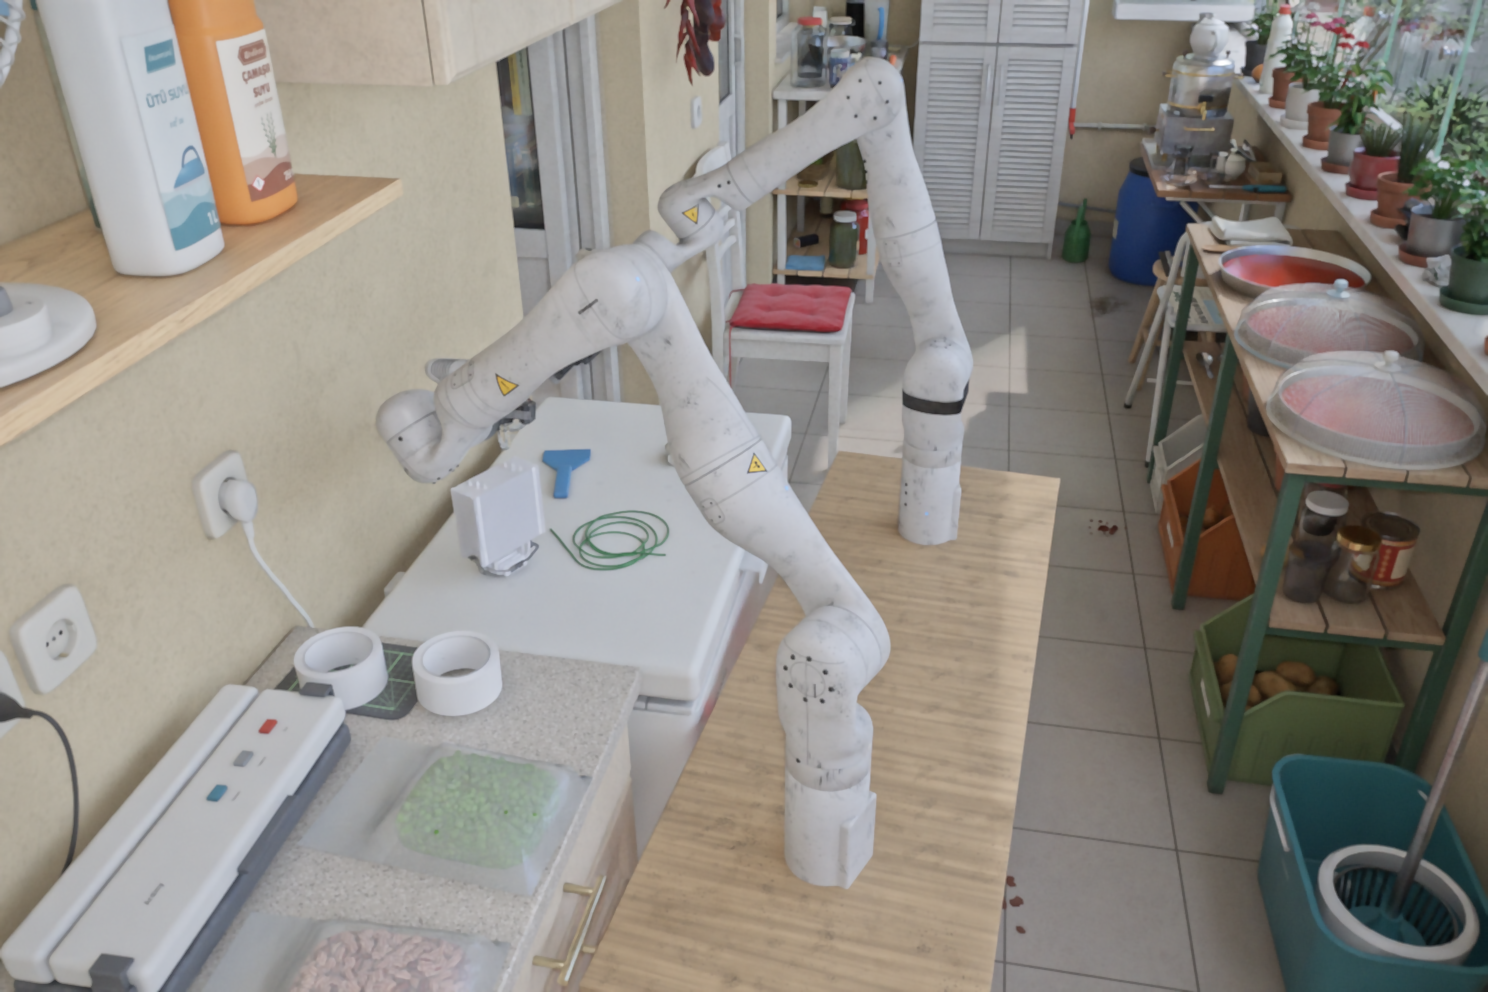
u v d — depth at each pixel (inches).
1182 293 130.11
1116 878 89.62
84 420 44.92
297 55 47.11
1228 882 89.16
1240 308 106.16
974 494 80.32
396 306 68.58
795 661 45.72
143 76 34.43
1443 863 80.63
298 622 61.17
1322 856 90.28
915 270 67.22
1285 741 95.42
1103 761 100.67
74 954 39.69
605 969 47.54
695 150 136.42
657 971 47.43
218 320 52.41
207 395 52.11
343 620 65.76
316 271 59.88
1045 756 101.29
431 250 72.35
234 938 43.67
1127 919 86.30
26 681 43.22
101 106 34.35
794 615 68.42
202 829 44.55
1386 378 82.72
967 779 56.65
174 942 40.42
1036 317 189.27
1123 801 96.58
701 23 118.50
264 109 41.06
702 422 45.24
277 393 57.43
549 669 57.26
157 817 45.39
